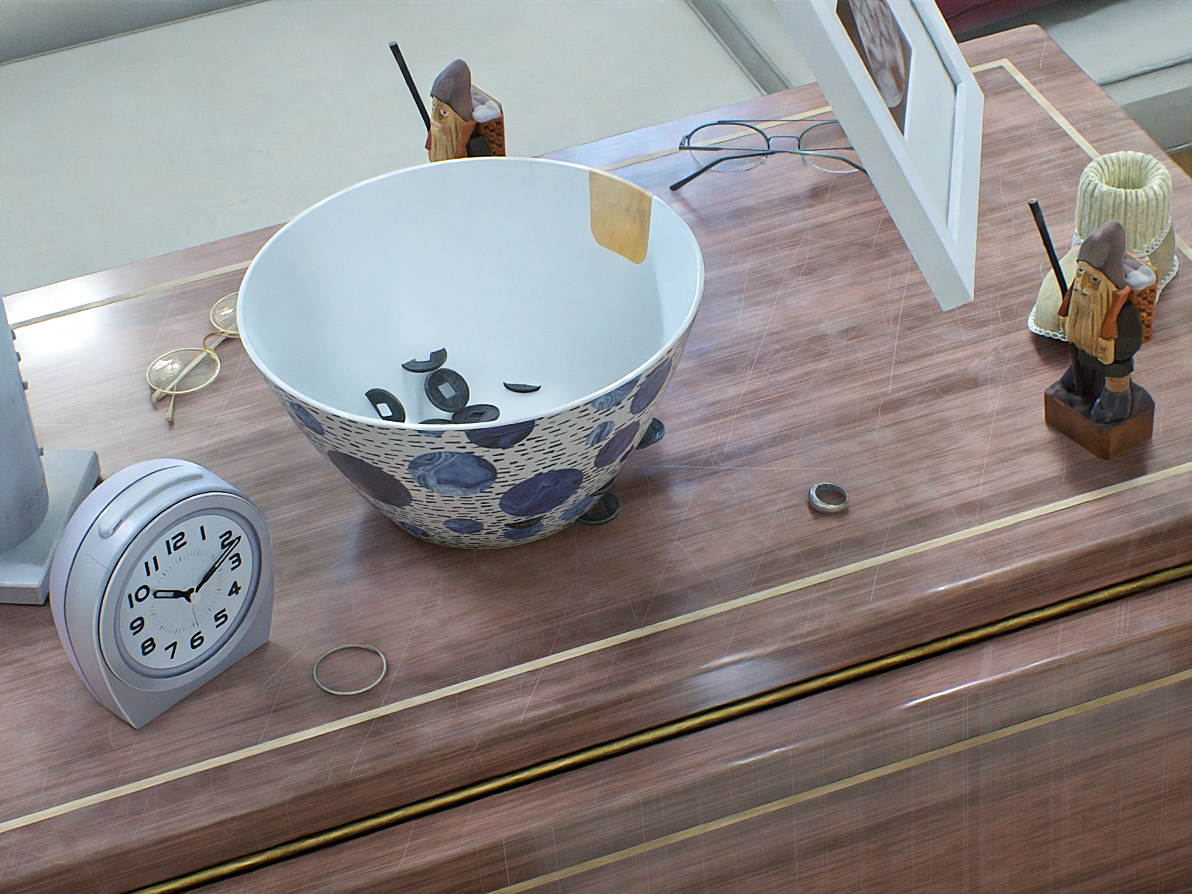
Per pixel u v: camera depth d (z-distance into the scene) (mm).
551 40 2696
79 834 1535
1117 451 1701
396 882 1554
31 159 2611
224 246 1935
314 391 1705
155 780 1561
